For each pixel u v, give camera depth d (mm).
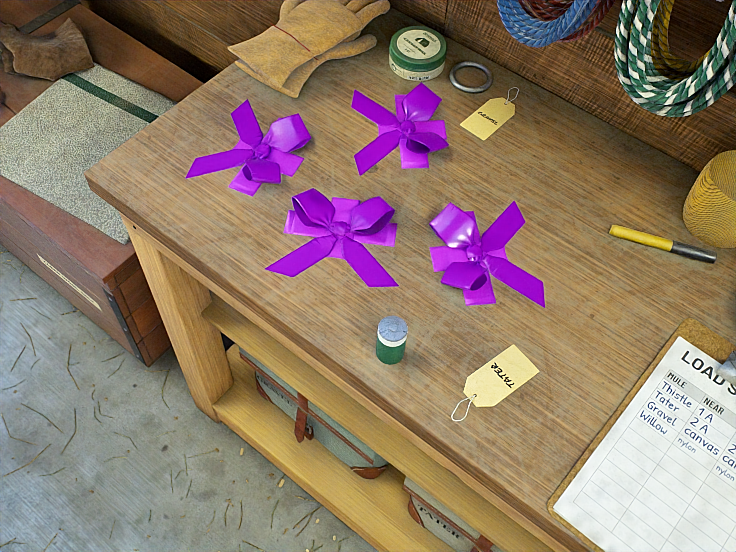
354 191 1016
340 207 1000
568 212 1011
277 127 1045
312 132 1073
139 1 1755
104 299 1498
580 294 939
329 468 1514
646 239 975
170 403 1689
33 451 1616
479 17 1135
